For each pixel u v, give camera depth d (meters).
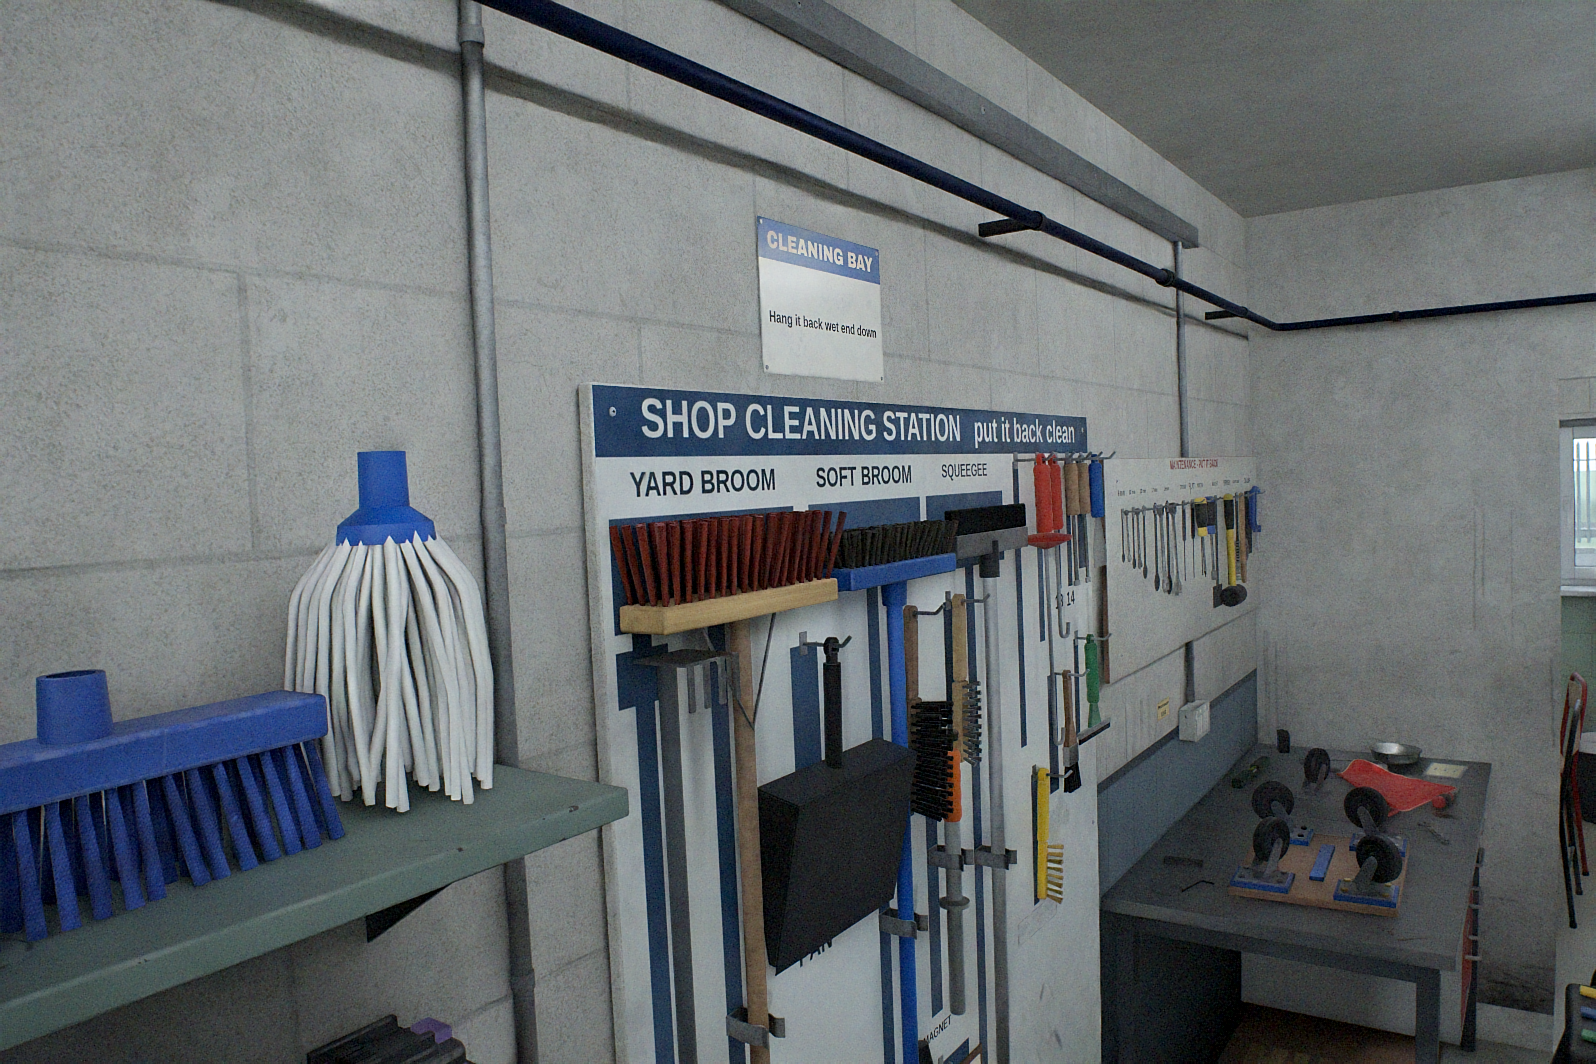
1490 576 3.215
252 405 0.845
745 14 1.367
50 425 0.725
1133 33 1.998
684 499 1.224
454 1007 0.993
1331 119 2.536
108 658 0.755
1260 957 3.132
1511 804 3.214
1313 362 3.469
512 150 1.060
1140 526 2.546
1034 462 2.030
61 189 0.730
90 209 0.746
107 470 0.756
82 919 0.568
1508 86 2.317
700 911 1.239
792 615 1.392
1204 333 3.127
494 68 1.041
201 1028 0.802
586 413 1.112
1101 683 2.394
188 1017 0.794
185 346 0.802
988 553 1.754
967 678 1.796
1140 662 2.539
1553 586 3.121
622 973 1.136
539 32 1.088
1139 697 2.610
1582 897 4.294
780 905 1.280
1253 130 2.610
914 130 1.724
